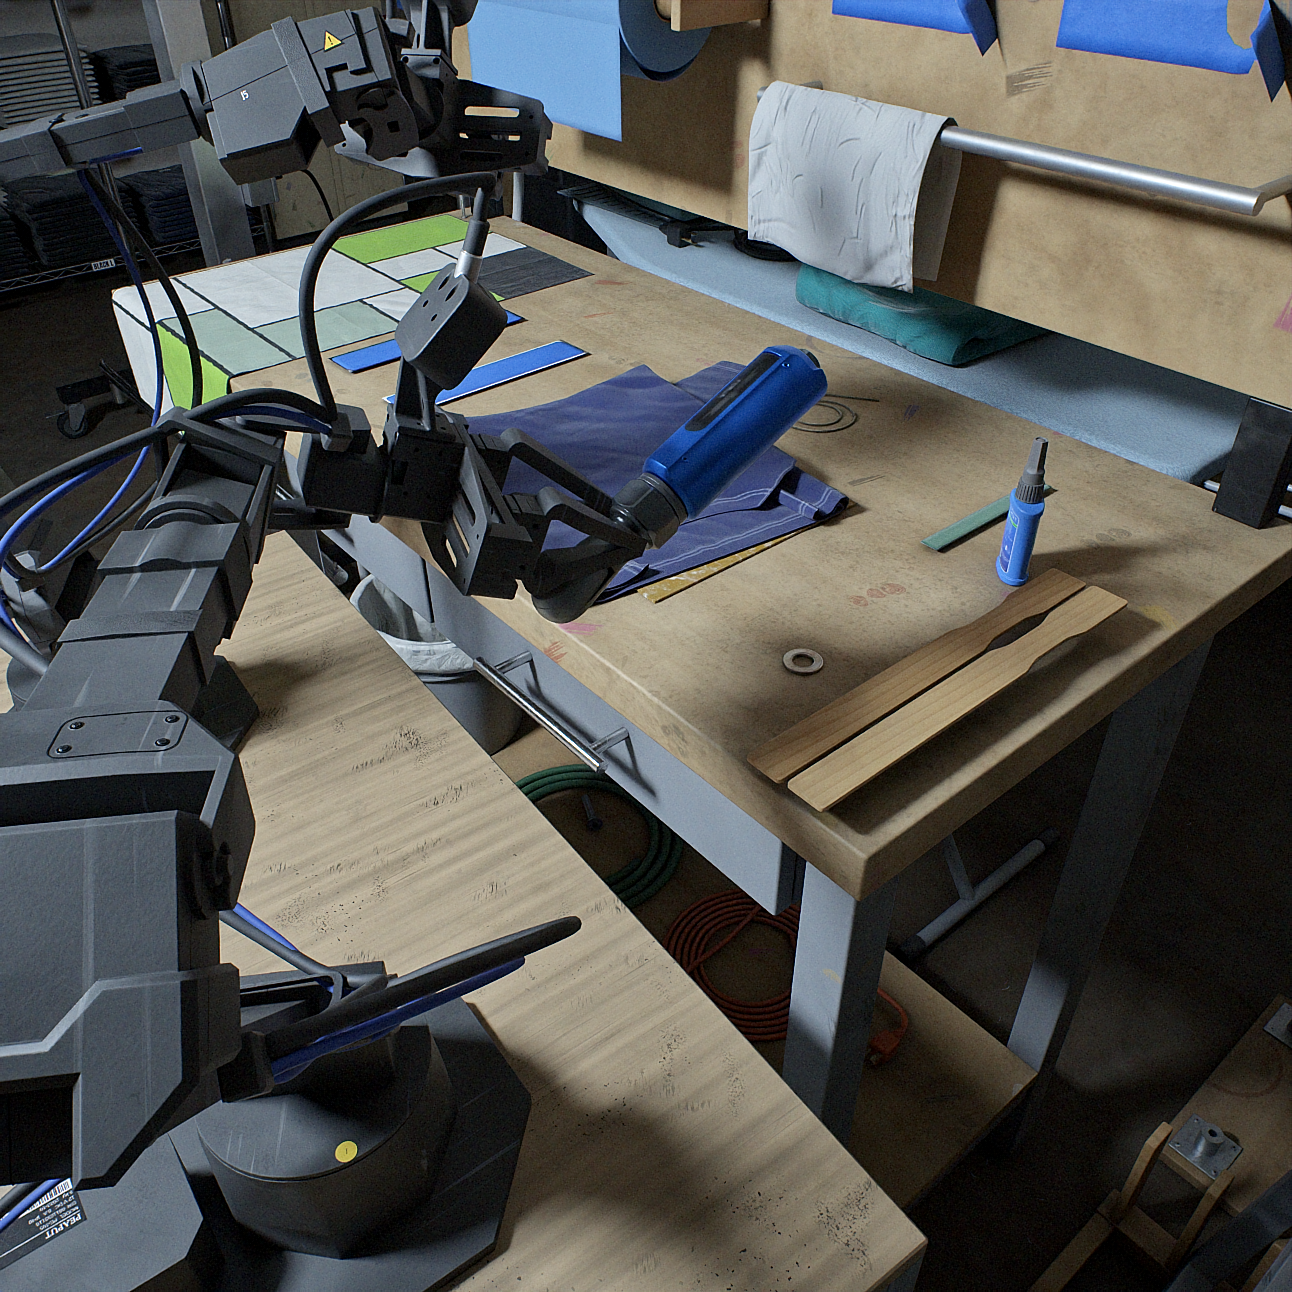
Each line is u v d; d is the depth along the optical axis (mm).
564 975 730
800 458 992
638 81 1224
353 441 556
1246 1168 1374
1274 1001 1562
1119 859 1077
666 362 1164
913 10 937
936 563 854
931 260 973
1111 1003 1587
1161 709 960
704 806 815
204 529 439
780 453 936
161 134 653
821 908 747
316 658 1004
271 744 913
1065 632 739
